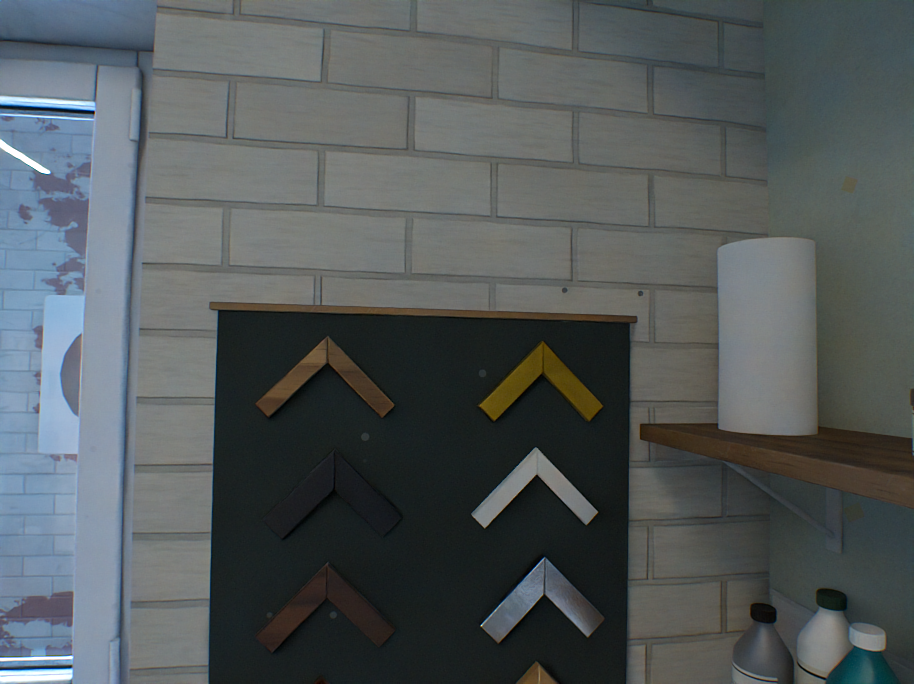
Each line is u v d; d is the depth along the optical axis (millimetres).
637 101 872
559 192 845
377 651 757
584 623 790
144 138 909
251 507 739
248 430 743
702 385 870
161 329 747
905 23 665
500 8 843
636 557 841
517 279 829
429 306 807
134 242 900
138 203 904
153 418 741
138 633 727
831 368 771
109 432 863
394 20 816
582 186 852
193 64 768
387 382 775
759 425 675
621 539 820
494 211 828
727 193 891
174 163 759
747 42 909
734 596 864
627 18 876
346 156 796
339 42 801
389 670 759
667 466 855
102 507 856
